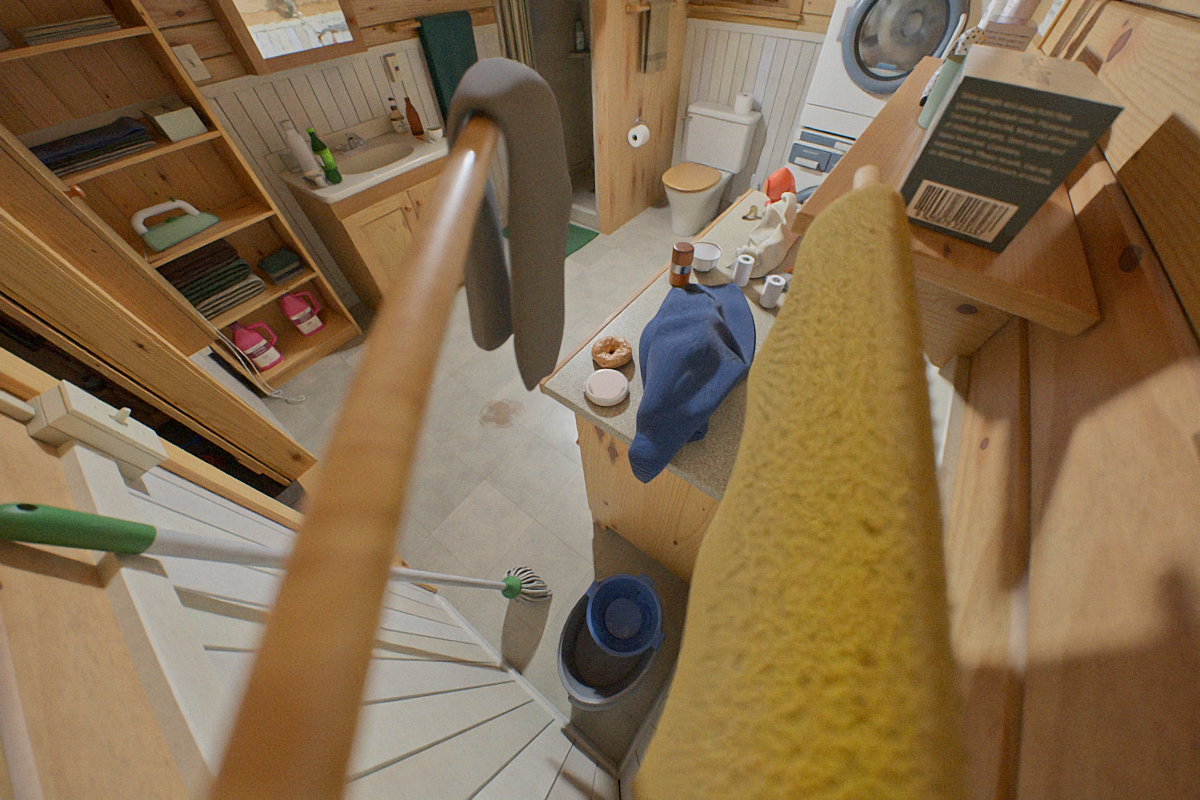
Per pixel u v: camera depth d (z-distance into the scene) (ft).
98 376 4.893
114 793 0.569
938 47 4.504
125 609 0.859
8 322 4.013
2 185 2.377
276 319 6.708
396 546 0.222
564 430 5.893
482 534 4.898
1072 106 0.722
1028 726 0.521
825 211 0.728
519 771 1.909
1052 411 0.830
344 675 0.165
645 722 3.493
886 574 0.266
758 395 0.801
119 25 3.782
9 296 2.543
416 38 6.327
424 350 0.294
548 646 4.118
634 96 7.628
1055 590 0.601
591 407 2.551
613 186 8.583
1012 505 0.804
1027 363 1.039
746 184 9.419
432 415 6.069
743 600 0.359
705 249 3.541
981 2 4.105
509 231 0.751
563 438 5.804
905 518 0.288
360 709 0.167
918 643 0.235
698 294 3.003
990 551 0.795
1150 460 0.555
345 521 0.198
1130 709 0.418
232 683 0.977
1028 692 0.550
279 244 6.203
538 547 4.800
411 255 0.353
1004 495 0.846
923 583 0.261
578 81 9.750
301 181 5.462
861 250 0.555
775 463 0.440
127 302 3.212
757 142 8.608
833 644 0.253
